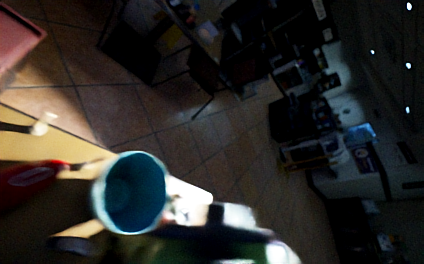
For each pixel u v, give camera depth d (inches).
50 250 14.79
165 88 73.48
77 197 17.25
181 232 5.56
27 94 39.32
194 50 63.97
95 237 17.33
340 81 393.68
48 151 16.68
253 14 98.79
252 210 94.92
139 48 63.52
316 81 330.06
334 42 345.17
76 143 18.59
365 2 247.76
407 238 197.42
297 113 164.74
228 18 89.00
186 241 5.07
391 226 208.90
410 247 193.21
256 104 153.65
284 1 89.56
